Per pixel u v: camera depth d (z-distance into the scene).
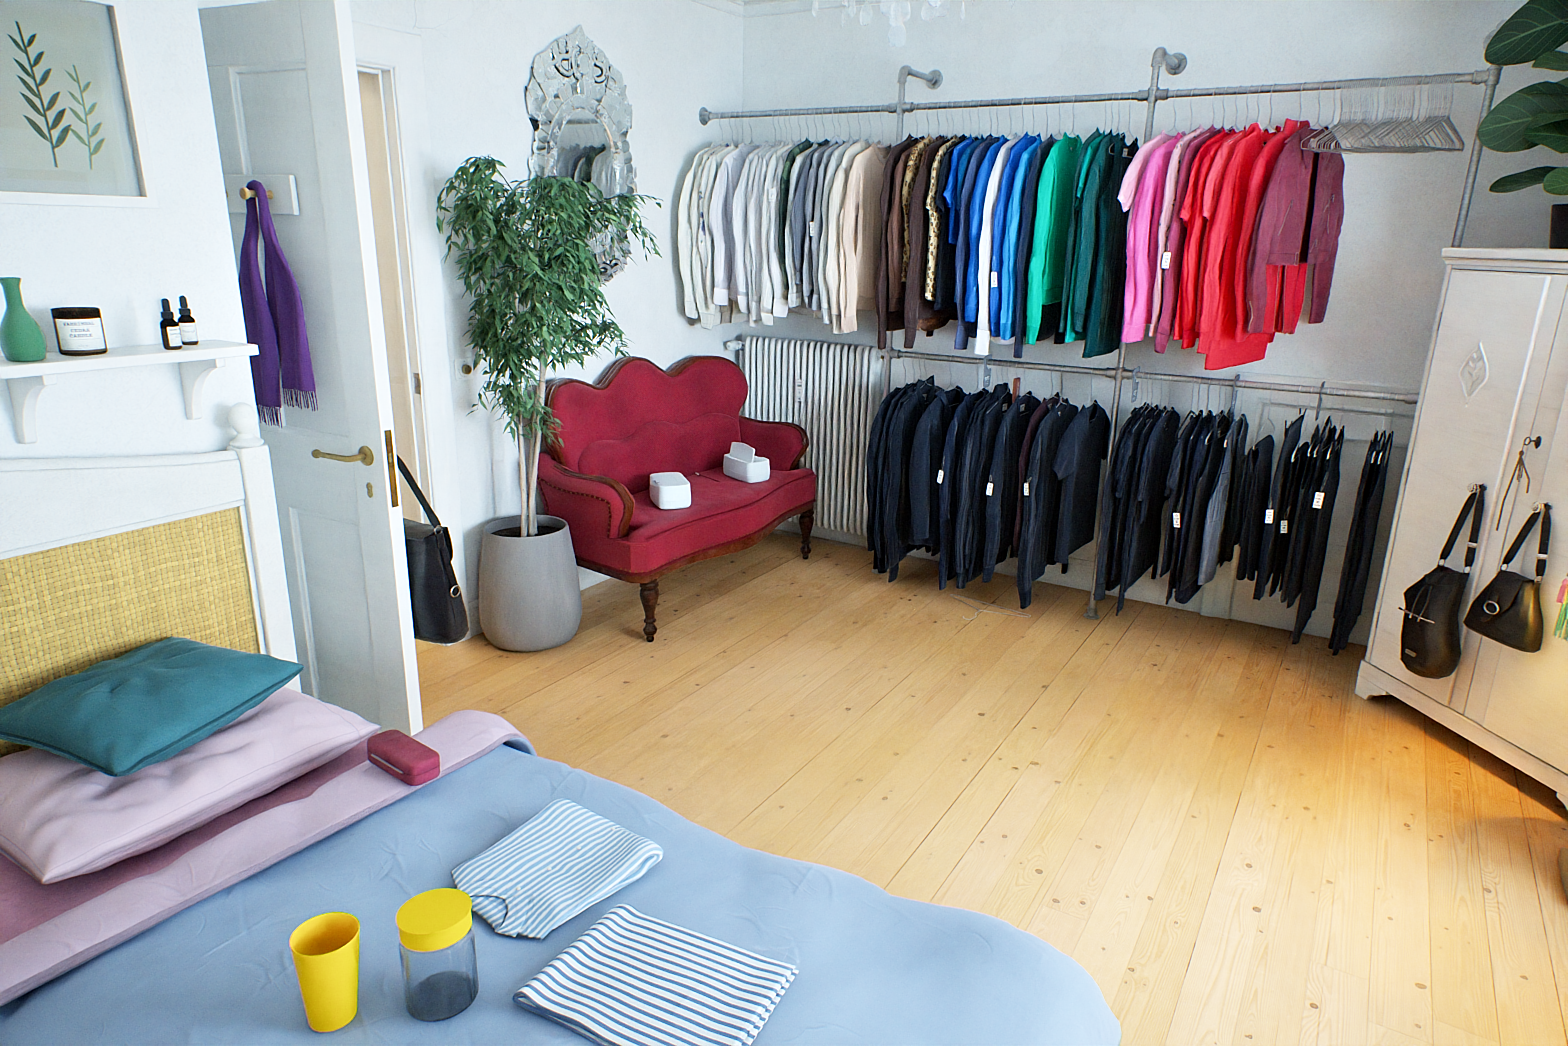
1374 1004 2.194
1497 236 3.578
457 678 3.635
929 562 4.996
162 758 1.826
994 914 2.444
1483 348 3.086
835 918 1.572
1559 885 2.615
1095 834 2.776
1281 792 3.007
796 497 4.787
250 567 2.355
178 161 2.146
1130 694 3.617
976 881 2.565
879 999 1.411
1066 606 4.449
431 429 3.666
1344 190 3.779
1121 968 2.277
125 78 2.016
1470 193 3.310
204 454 2.229
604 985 1.407
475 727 2.072
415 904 1.375
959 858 2.656
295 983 1.421
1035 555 4.234
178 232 2.168
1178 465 3.785
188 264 2.196
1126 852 2.699
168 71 2.102
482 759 2.007
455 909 1.364
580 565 4.045
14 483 1.919
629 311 4.521
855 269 4.294
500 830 1.805
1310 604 3.899
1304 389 3.691
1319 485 3.745
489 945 1.508
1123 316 3.962
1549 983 2.273
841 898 1.619
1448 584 3.152
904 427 4.388
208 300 2.244
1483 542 3.111
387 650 2.650
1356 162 3.739
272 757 1.955
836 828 2.776
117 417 2.125
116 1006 1.372
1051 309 4.191
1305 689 3.689
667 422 4.595
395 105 3.343
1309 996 2.211
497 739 2.051
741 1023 1.338
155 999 1.385
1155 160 3.583
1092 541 4.601
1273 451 4.087
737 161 4.580
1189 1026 2.118
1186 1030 2.108
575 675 3.676
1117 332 4.136
